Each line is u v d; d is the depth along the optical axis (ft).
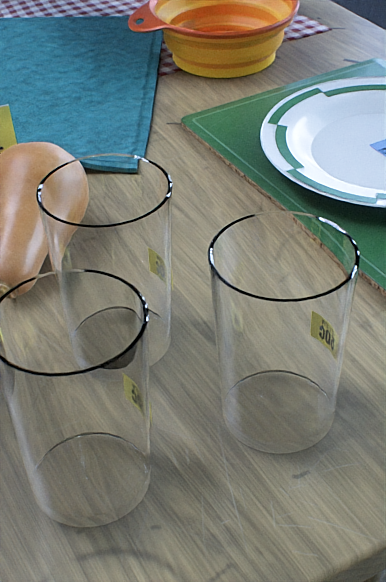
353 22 3.066
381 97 2.505
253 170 2.316
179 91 2.713
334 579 1.433
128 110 2.602
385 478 1.563
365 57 2.853
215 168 2.367
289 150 2.282
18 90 2.716
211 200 2.251
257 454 1.614
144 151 2.423
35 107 2.628
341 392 1.725
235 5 2.968
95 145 2.453
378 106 2.499
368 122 2.457
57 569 1.443
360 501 1.527
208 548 1.465
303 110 2.447
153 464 1.603
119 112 2.594
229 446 1.630
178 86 2.739
